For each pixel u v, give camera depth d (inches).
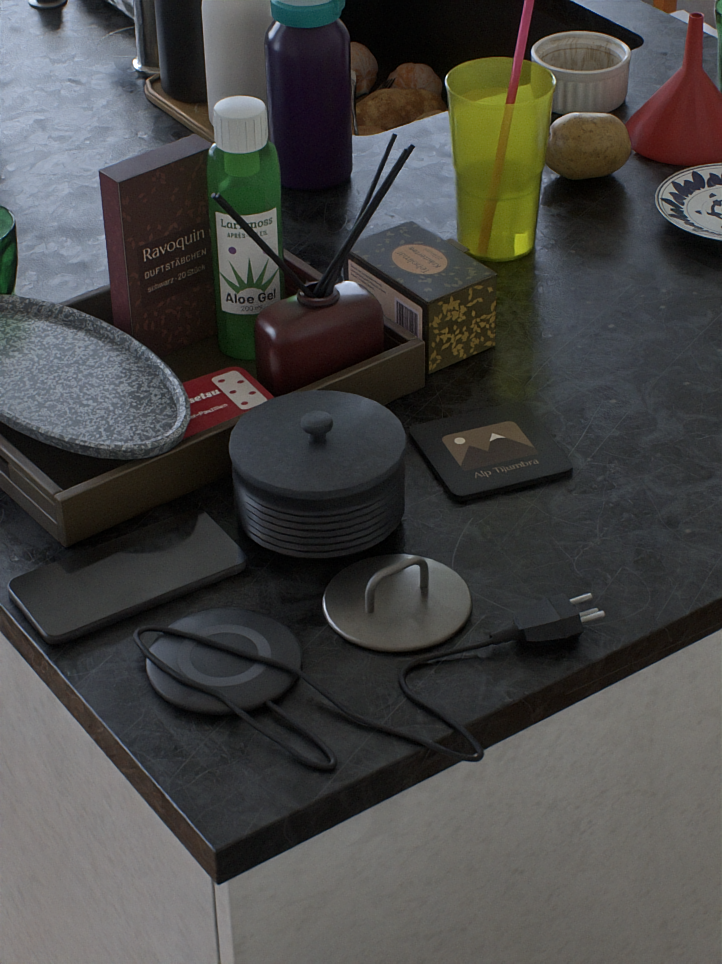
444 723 50.05
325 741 49.60
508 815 54.01
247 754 49.28
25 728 58.20
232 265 60.57
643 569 54.75
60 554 55.64
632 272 67.22
